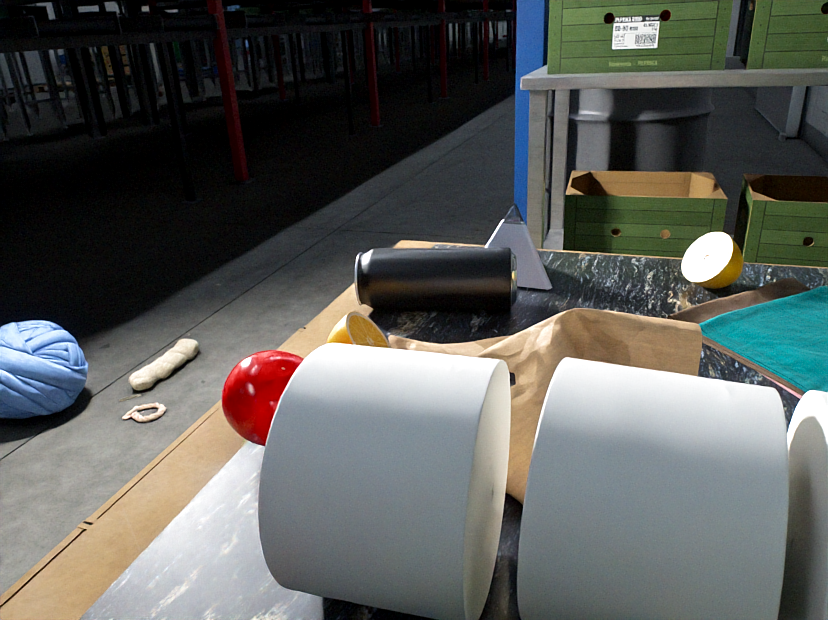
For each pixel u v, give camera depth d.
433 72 12.135
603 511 0.254
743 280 0.725
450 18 7.702
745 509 0.239
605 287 0.725
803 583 0.262
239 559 0.377
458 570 0.266
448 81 10.170
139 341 2.018
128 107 7.897
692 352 0.454
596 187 1.968
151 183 4.179
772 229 1.593
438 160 4.421
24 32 2.545
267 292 2.344
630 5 1.462
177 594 0.356
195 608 0.347
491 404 0.309
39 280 2.579
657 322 0.465
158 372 1.759
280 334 2.016
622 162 2.199
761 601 0.232
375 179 3.971
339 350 0.335
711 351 0.579
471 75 11.052
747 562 0.234
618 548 0.250
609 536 0.252
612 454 0.261
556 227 2.154
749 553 0.234
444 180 3.858
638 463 0.257
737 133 4.830
